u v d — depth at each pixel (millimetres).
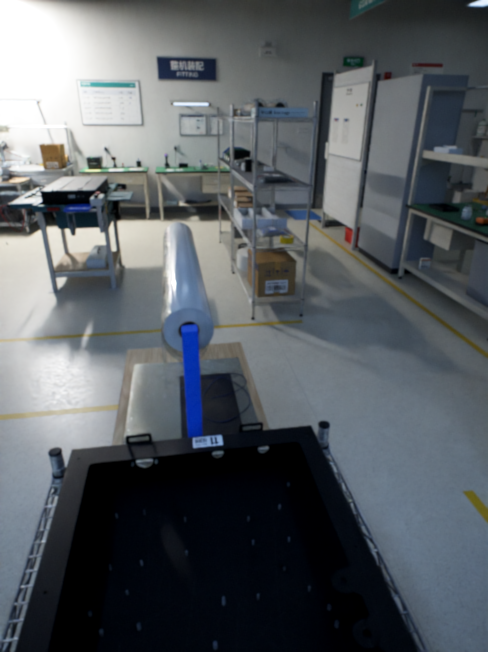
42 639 498
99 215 3612
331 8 6579
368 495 1911
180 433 1276
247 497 809
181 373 1573
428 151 3846
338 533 627
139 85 6610
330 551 710
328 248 5502
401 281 4412
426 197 4287
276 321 3528
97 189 3869
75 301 3876
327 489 701
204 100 6534
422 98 3876
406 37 6915
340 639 590
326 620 612
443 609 1470
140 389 1480
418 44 6987
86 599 636
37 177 6216
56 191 3699
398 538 1717
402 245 4471
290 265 3522
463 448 2188
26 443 2197
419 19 6834
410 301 3934
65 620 610
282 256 3624
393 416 2418
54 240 5754
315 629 601
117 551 707
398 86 4198
